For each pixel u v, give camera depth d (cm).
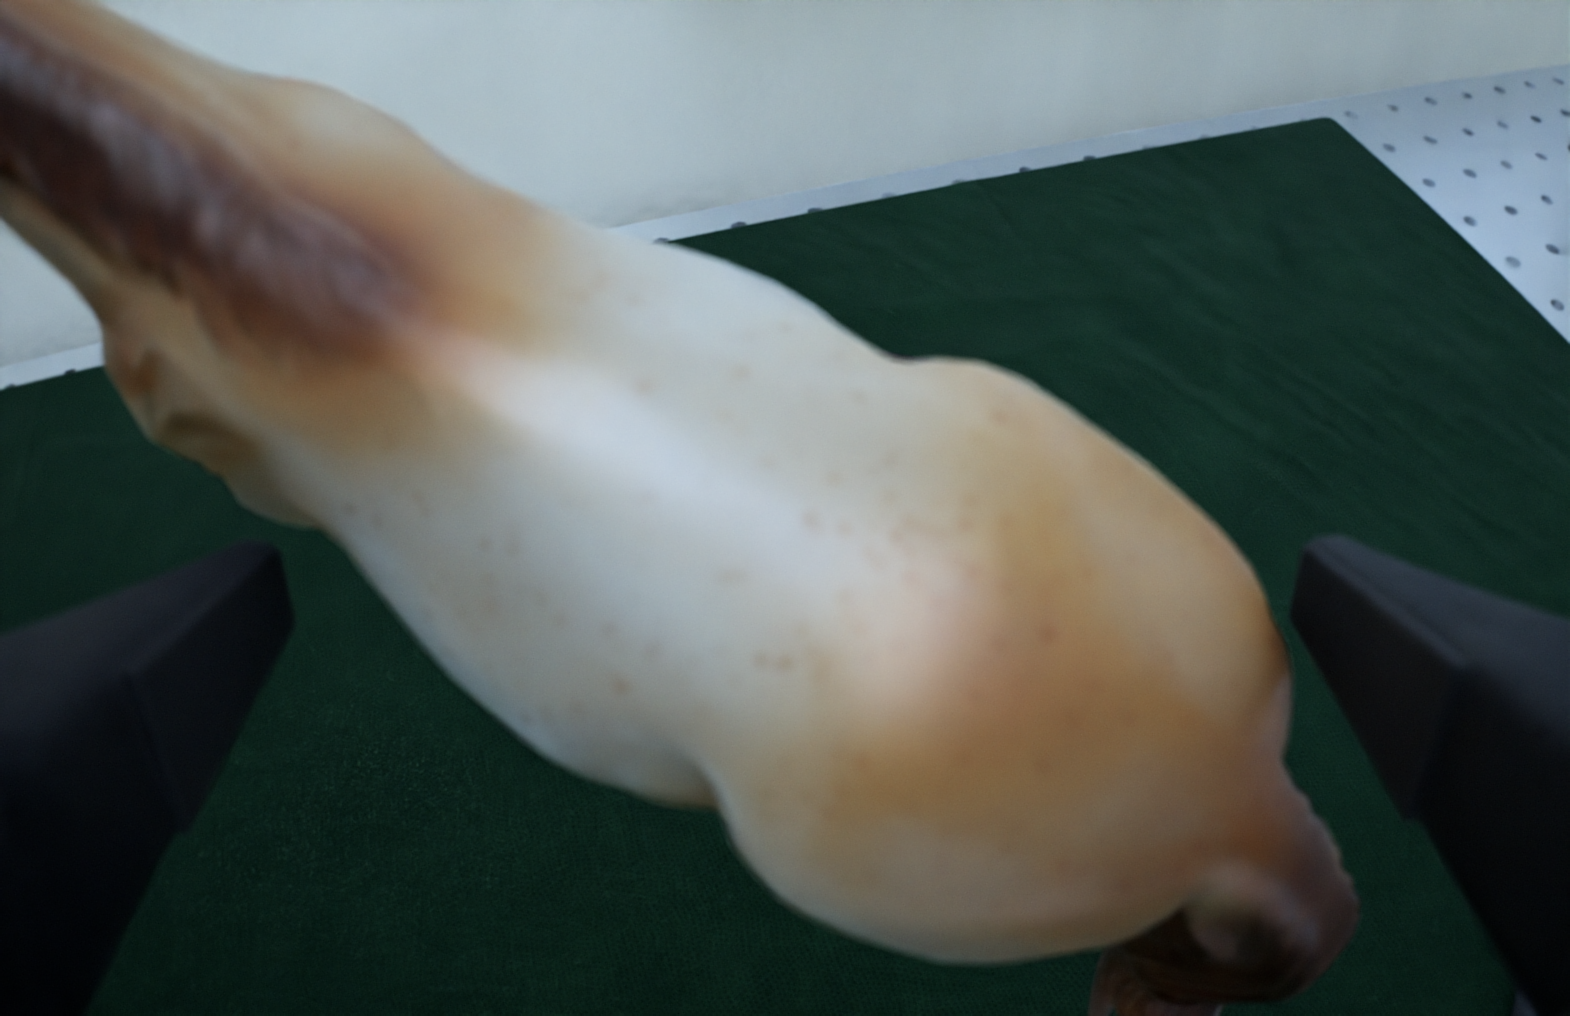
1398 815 41.6
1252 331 65.7
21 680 6.1
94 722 6.3
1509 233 74.9
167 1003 32.1
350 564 50.6
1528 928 6.0
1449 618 8.1
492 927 37.6
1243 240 72.6
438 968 35.8
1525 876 6.2
